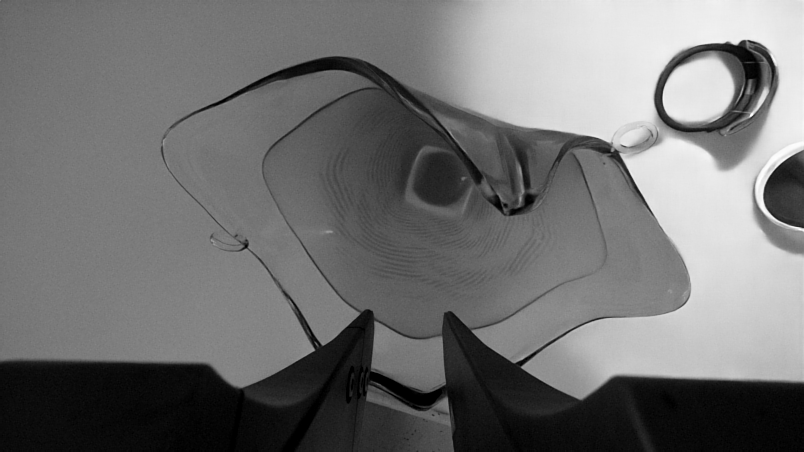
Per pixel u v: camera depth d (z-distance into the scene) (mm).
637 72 256
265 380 79
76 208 288
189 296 311
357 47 252
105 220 291
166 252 299
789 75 256
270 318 317
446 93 261
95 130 270
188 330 321
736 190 281
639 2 243
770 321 315
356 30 249
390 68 256
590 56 253
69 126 269
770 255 297
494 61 254
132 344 326
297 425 62
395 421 336
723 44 246
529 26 248
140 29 250
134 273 305
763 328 317
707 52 252
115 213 289
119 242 297
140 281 307
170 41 252
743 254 297
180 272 304
